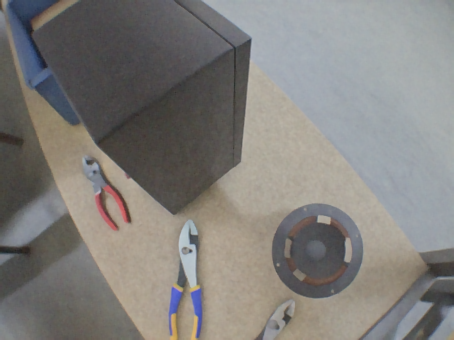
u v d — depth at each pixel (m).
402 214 0.608
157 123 0.229
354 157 0.657
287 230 0.412
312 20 0.810
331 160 0.506
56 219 0.612
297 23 0.804
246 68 0.258
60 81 0.213
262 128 0.528
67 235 0.600
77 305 0.547
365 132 0.679
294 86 0.723
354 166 0.649
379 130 0.681
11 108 0.723
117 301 0.553
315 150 0.513
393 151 0.662
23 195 0.632
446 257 0.393
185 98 0.229
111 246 0.458
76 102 0.205
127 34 0.227
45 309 0.540
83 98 0.206
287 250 0.455
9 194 0.632
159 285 0.438
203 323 0.417
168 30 0.227
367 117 0.693
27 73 0.385
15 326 0.519
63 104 0.465
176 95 0.217
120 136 0.206
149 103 0.203
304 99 0.710
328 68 0.745
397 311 0.403
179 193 0.405
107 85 0.209
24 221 0.609
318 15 0.819
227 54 0.220
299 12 0.822
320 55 0.760
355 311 0.417
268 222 0.471
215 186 0.492
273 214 0.475
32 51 0.502
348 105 0.705
